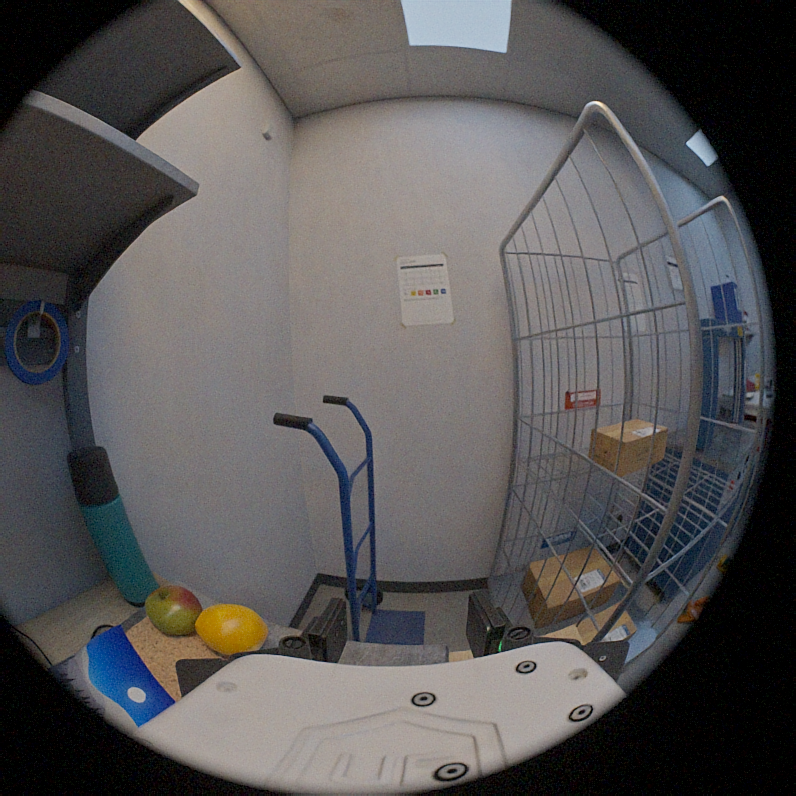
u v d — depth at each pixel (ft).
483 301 3.121
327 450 1.841
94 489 0.657
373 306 3.478
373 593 3.010
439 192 3.157
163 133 1.163
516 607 2.131
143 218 0.637
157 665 0.256
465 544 3.262
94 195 0.416
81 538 0.702
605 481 2.635
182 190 0.597
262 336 3.018
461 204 3.094
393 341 3.435
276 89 2.715
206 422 2.021
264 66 2.078
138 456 1.301
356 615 1.876
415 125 3.131
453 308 3.226
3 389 0.417
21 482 0.434
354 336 3.557
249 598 2.025
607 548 2.490
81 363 0.843
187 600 0.527
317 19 1.173
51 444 0.692
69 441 0.816
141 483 1.277
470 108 2.828
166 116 1.099
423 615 2.865
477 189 3.009
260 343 2.970
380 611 3.088
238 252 2.513
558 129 2.380
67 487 0.731
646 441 1.457
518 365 3.040
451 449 3.299
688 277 0.341
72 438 0.772
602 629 0.424
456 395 3.264
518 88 2.107
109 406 1.132
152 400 1.485
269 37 1.423
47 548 0.441
